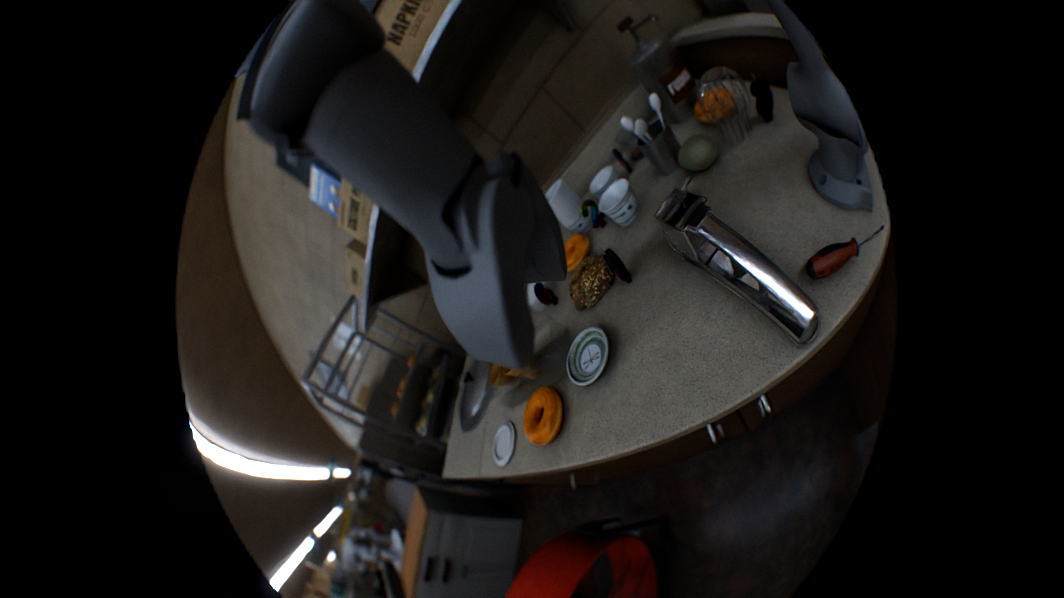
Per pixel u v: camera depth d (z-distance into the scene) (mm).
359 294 717
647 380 261
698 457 701
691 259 271
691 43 291
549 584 373
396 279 875
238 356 905
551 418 340
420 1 189
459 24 244
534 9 347
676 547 554
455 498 1431
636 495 839
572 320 464
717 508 521
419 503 1158
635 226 409
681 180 338
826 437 259
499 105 534
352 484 10736
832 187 82
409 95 70
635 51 404
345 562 1046
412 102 72
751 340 165
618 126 547
